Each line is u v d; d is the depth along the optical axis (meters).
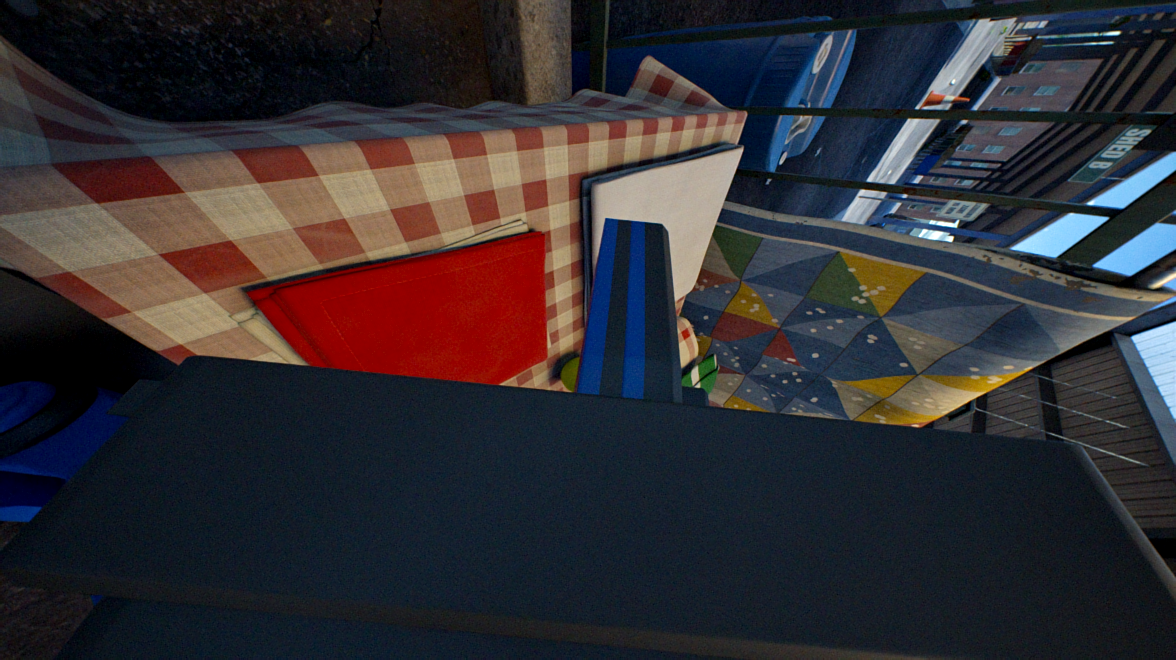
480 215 0.237
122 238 0.131
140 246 0.136
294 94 0.618
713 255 0.664
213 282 0.158
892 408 0.652
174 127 0.193
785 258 0.589
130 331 0.148
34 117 0.135
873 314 0.557
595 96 0.379
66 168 0.115
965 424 7.073
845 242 0.514
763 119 0.705
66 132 0.138
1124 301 0.390
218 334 0.170
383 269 0.203
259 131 0.173
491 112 0.292
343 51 0.630
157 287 0.146
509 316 0.312
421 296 0.233
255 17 0.540
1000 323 0.475
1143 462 4.222
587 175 0.289
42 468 0.379
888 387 0.616
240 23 0.533
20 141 0.123
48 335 0.475
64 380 0.511
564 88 0.857
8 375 0.470
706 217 0.466
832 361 0.650
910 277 0.499
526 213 0.266
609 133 0.279
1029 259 0.450
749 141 0.754
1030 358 0.480
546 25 0.740
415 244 0.216
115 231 0.129
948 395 0.574
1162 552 3.467
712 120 0.376
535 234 0.275
